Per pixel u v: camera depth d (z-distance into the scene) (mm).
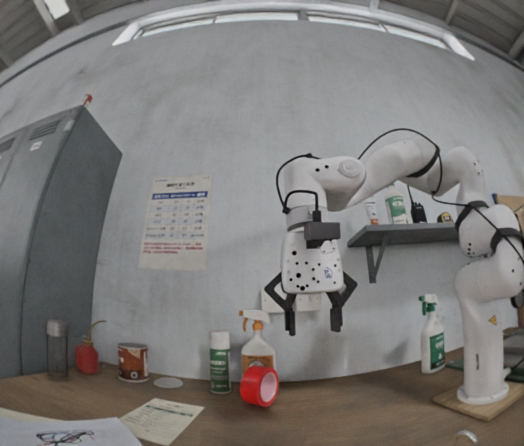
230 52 1368
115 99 1219
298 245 369
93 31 1864
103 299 779
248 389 483
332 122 1110
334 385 616
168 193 953
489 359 291
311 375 705
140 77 1296
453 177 475
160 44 1479
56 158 592
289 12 2024
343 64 1328
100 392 413
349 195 421
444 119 1178
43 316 493
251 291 815
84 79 1370
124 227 896
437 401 349
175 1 1980
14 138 648
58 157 602
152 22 1968
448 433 226
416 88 1279
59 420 220
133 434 268
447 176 487
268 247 875
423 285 817
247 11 2004
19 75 1730
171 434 308
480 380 288
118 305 775
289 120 1109
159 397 480
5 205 517
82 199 751
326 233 300
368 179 505
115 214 917
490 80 1509
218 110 1136
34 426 162
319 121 1110
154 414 377
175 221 906
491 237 346
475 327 339
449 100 1266
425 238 815
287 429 364
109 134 1098
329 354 732
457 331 738
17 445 97
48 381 353
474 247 400
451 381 434
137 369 576
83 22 2167
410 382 517
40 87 1443
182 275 830
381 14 1828
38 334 452
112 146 939
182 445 277
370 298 805
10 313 385
